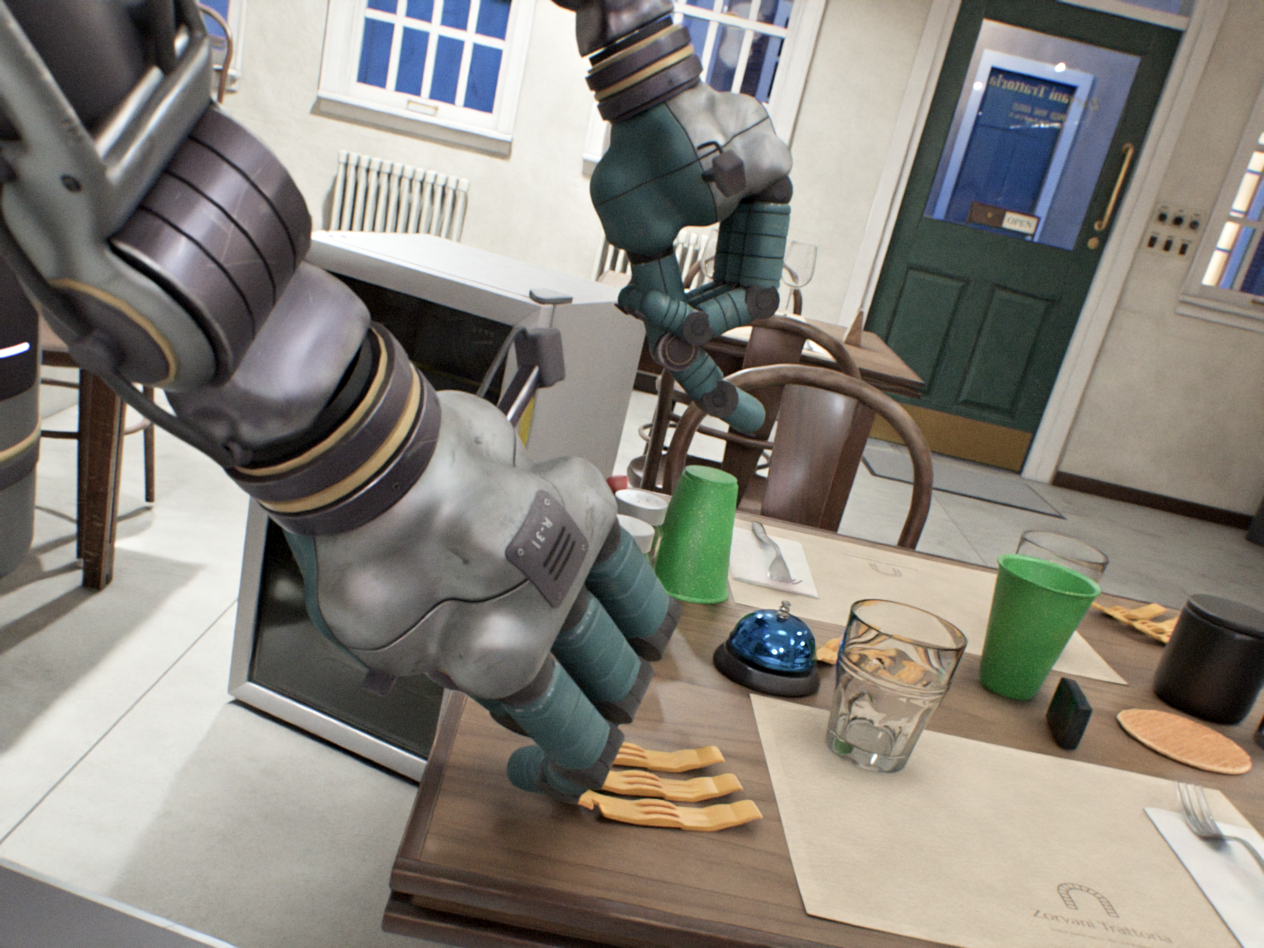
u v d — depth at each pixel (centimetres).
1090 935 67.4
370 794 202.6
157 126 34.6
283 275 40.7
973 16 524.8
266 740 211.3
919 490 173.3
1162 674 106.4
